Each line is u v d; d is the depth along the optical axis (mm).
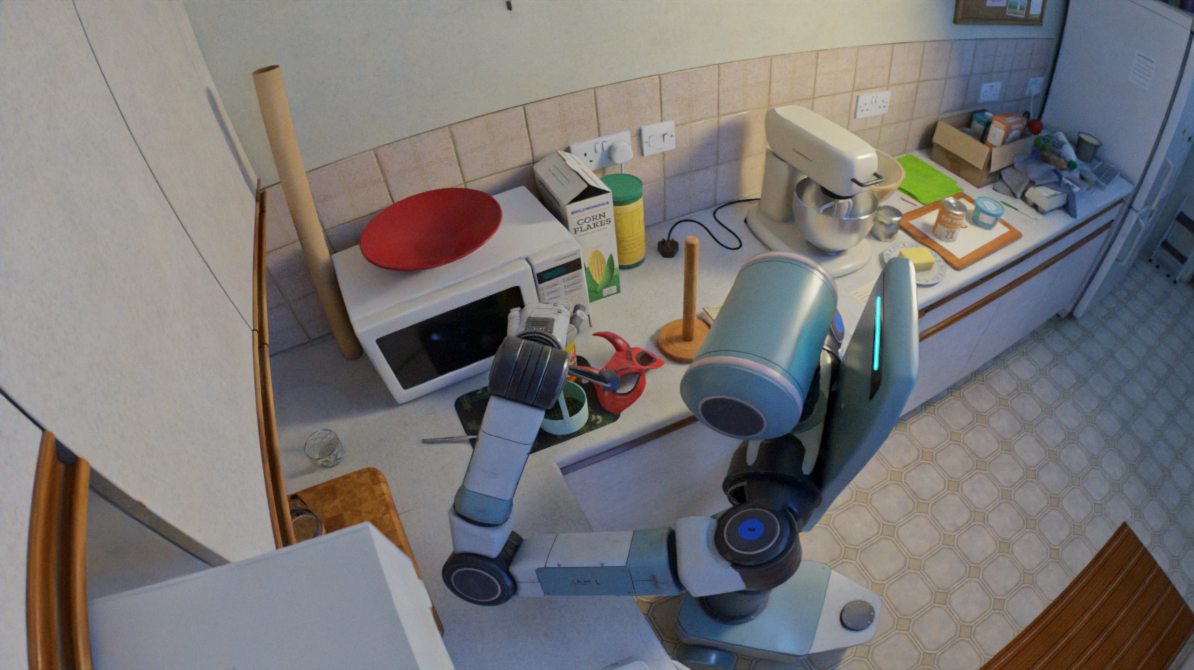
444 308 1057
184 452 395
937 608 1487
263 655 188
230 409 531
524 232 1151
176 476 365
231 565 220
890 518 1756
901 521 1740
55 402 247
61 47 315
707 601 1432
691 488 1486
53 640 164
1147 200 1581
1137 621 1190
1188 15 966
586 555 675
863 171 1142
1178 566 1269
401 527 975
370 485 1024
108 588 346
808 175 1252
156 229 485
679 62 1224
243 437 535
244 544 422
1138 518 1480
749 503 656
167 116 583
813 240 1305
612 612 854
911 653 1398
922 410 2045
